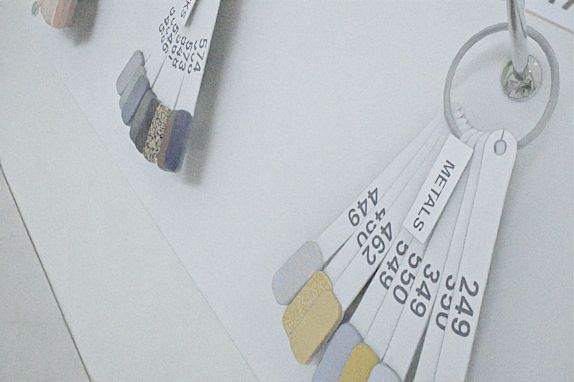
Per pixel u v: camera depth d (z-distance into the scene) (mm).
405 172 204
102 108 384
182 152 279
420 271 188
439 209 183
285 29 279
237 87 295
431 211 185
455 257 180
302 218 251
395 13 237
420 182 198
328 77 255
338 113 248
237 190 282
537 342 178
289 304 225
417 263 191
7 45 567
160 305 334
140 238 359
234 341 265
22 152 499
